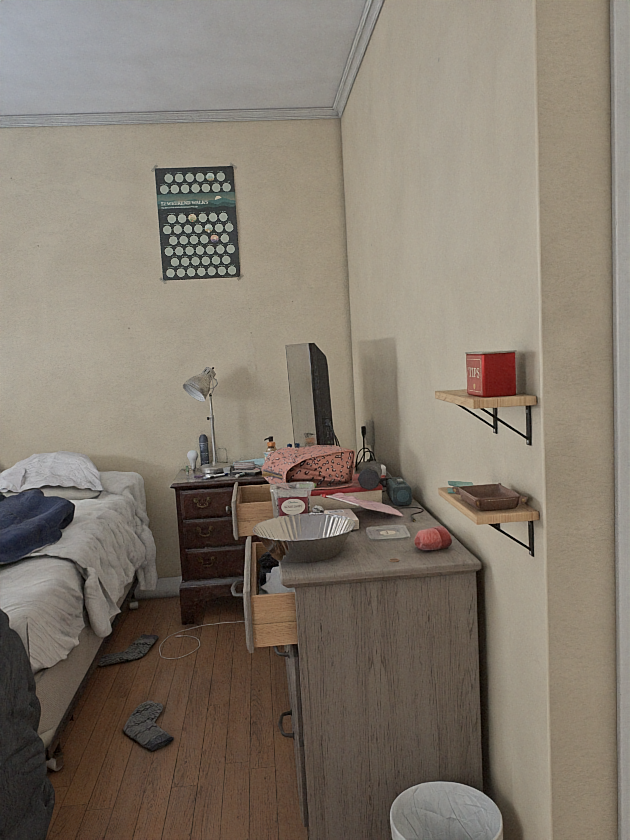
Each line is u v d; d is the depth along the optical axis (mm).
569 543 1393
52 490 3345
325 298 3934
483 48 1559
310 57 3127
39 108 3578
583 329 1353
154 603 3913
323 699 1753
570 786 1446
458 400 1460
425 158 2113
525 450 1459
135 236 3810
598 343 1359
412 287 2390
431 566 1725
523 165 1376
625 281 1330
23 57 2968
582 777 1446
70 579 2468
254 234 3865
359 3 2655
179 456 3950
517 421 1495
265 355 3936
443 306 2018
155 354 3881
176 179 3797
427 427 2302
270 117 3797
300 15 2726
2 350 3808
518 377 1474
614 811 1461
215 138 3796
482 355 1391
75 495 3393
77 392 3865
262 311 3910
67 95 3422
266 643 1777
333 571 1725
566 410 1365
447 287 1965
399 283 2595
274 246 3881
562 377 1358
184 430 3938
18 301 3790
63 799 2213
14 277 3776
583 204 1329
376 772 1784
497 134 1506
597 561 1403
